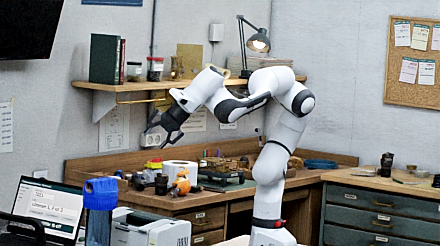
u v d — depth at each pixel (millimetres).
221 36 5983
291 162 6116
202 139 6006
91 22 5224
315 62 6233
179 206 4861
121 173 5254
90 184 4239
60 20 5061
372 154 6066
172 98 5764
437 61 5801
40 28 4789
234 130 6228
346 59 6122
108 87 5037
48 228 4587
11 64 4853
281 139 4625
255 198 4703
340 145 6175
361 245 5598
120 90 5042
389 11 5955
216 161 5298
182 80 5524
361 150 6103
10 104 4872
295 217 5818
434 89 5821
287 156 4640
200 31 5885
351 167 6065
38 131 5033
